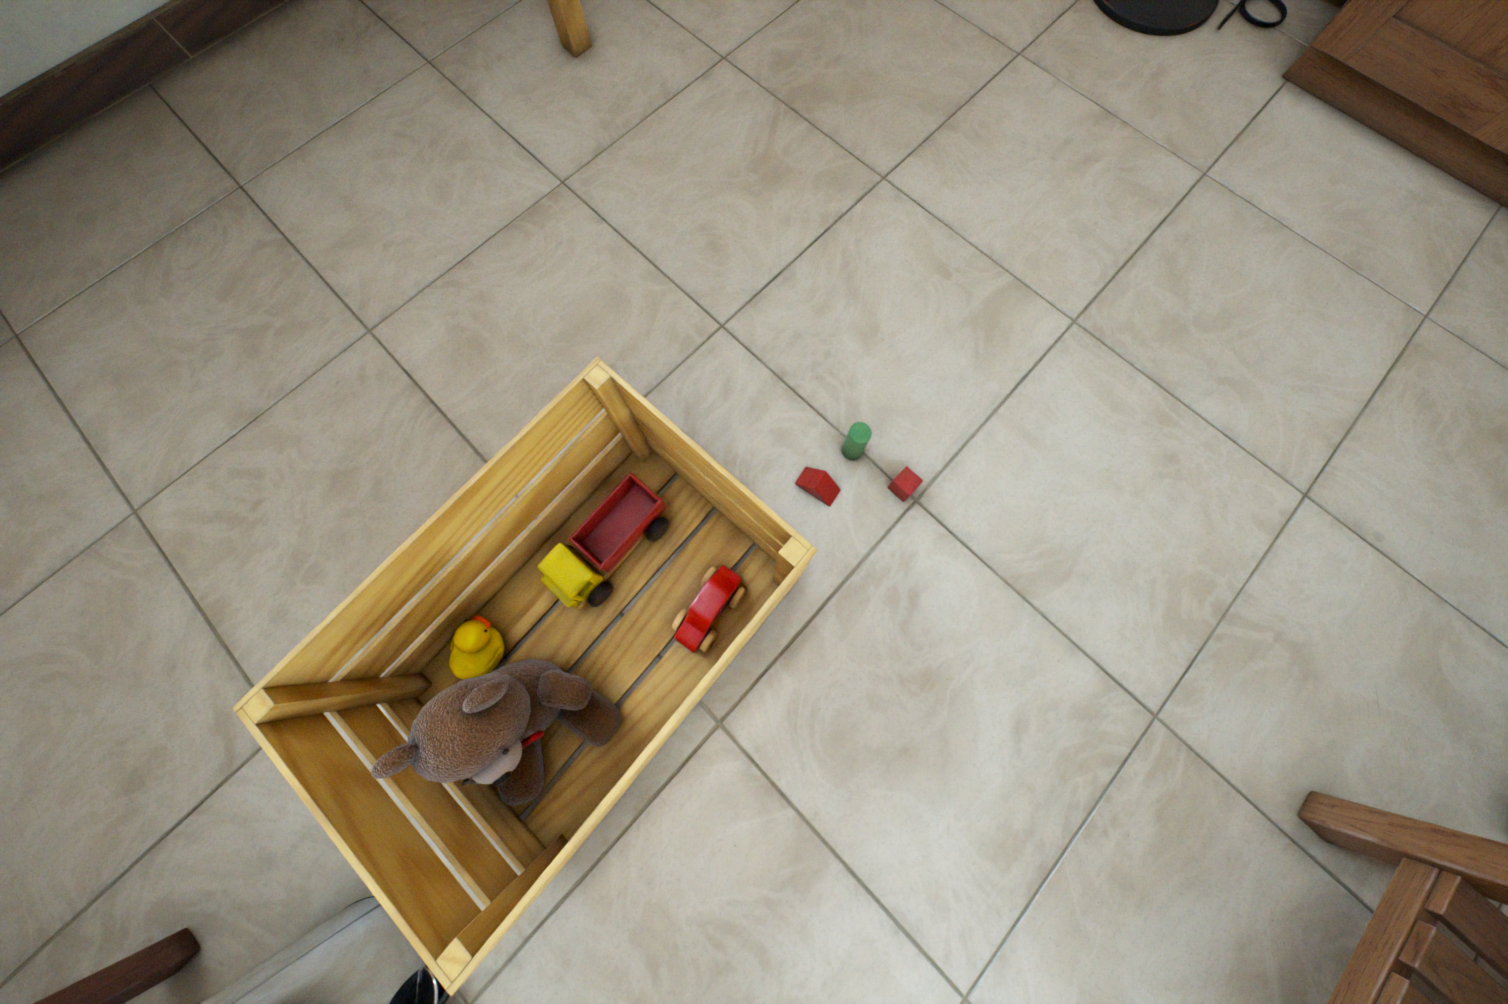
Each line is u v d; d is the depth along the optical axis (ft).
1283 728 2.230
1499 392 2.661
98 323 2.796
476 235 2.947
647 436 2.352
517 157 3.101
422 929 1.400
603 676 2.273
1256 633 2.339
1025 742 2.219
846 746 2.216
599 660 2.292
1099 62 3.298
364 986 1.705
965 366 2.710
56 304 2.830
